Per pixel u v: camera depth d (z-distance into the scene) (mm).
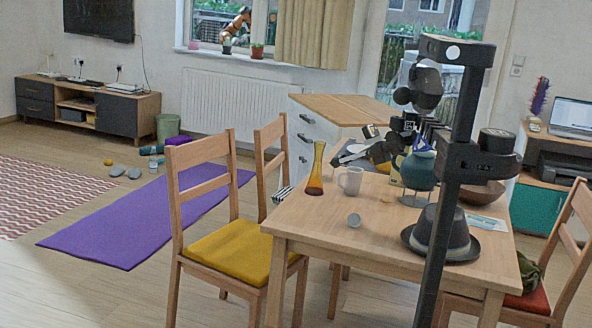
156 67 4669
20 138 4483
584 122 3534
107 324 2277
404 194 2046
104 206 3384
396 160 2088
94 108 4606
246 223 2329
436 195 2071
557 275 3105
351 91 4159
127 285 2571
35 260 2702
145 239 3009
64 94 4748
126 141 4688
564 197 3435
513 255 1637
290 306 2538
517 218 3569
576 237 3478
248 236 2213
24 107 4767
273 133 2514
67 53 4935
